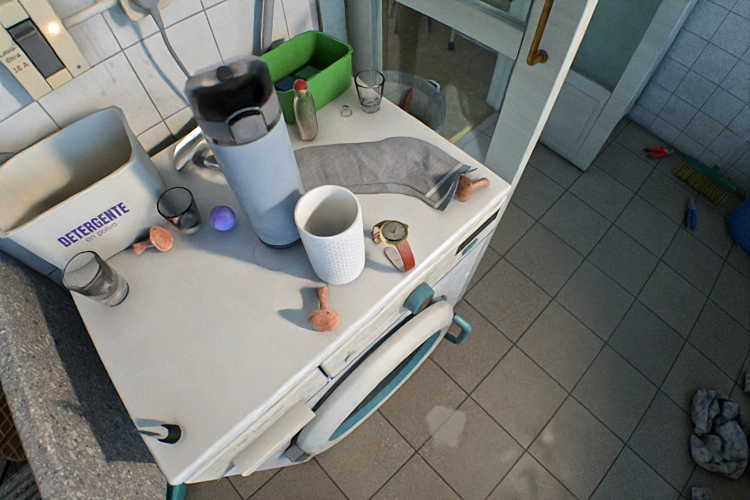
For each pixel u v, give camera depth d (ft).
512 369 4.059
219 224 1.616
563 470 3.518
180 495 3.234
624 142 5.848
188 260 1.623
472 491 3.452
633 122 6.110
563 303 4.443
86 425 1.489
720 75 4.601
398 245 1.438
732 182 5.352
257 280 1.573
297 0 2.195
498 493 3.435
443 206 1.721
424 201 1.768
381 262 1.614
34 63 1.297
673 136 5.731
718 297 4.436
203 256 1.633
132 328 1.461
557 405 3.850
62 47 1.344
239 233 1.692
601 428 3.709
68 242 1.399
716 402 3.651
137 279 1.575
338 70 2.007
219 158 1.141
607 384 3.942
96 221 1.433
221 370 1.382
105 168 1.744
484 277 4.629
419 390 3.961
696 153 5.579
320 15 2.378
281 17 2.202
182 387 1.347
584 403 3.849
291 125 2.046
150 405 1.309
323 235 1.575
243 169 1.159
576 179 5.426
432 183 1.812
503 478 3.504
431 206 1.752
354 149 1.928
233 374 1.376
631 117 6.129
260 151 1.121
